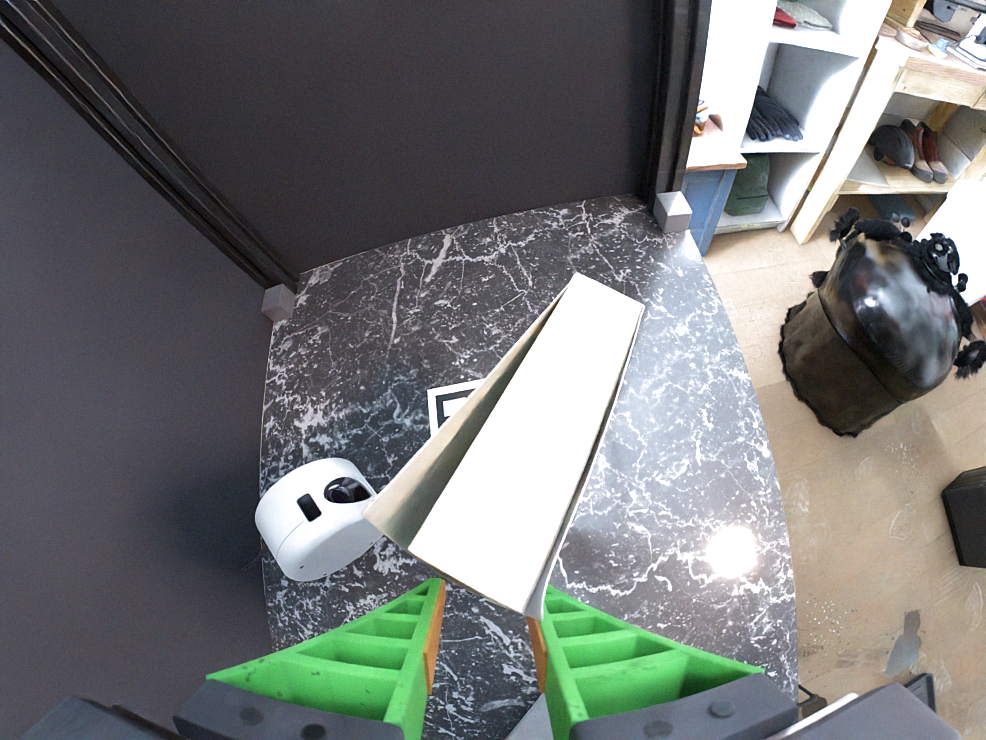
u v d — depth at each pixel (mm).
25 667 77
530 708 267
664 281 414
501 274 460
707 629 267
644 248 436
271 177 367
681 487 328
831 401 821
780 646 236
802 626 677
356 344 464
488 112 346
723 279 1142
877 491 751
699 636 266
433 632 79
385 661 67
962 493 553
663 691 56
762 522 294
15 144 112
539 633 76
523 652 296
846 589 673
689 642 266
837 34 478
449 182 432
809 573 737
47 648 97
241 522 365
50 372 164
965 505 536
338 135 340
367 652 67
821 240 1112
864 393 690
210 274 385
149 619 195
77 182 182
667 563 304
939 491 656
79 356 196
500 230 488
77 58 128
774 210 1121
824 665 595
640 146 396
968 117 590
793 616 245
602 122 364
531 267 455
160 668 179
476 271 469
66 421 175
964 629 431
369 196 431
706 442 339
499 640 305
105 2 114
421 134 361
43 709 73
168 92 221
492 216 496
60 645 107
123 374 245
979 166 605
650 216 453
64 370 179
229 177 347
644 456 348
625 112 351
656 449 348
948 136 728
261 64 238
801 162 890
